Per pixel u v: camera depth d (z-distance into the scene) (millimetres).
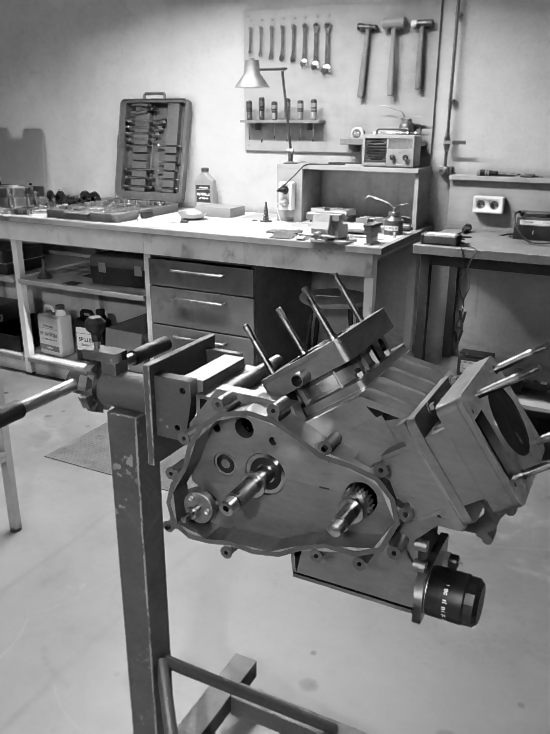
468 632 2028
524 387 3083
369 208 3558
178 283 3352
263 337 3329
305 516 965
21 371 4092
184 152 3807
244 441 975
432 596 939
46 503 2695
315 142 3567
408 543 902
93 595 2178
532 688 1829
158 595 1291
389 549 874
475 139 3232
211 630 2031
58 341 3948
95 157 4242
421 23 3138
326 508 945
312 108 3451
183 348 1095
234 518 1026
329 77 3437
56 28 4096
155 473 1219
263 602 2150
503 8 3024
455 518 831
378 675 1870
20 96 4365
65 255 4502
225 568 2311
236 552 2396
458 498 821
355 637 2006
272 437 963
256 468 981
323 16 3364
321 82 3462
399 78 3289
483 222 3229
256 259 3119
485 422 825
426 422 840
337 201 3625
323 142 3548
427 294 2968
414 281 3471
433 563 976
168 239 3303
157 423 1055
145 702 1351
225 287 3237
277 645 1975
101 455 3069
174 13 3729
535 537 2490
